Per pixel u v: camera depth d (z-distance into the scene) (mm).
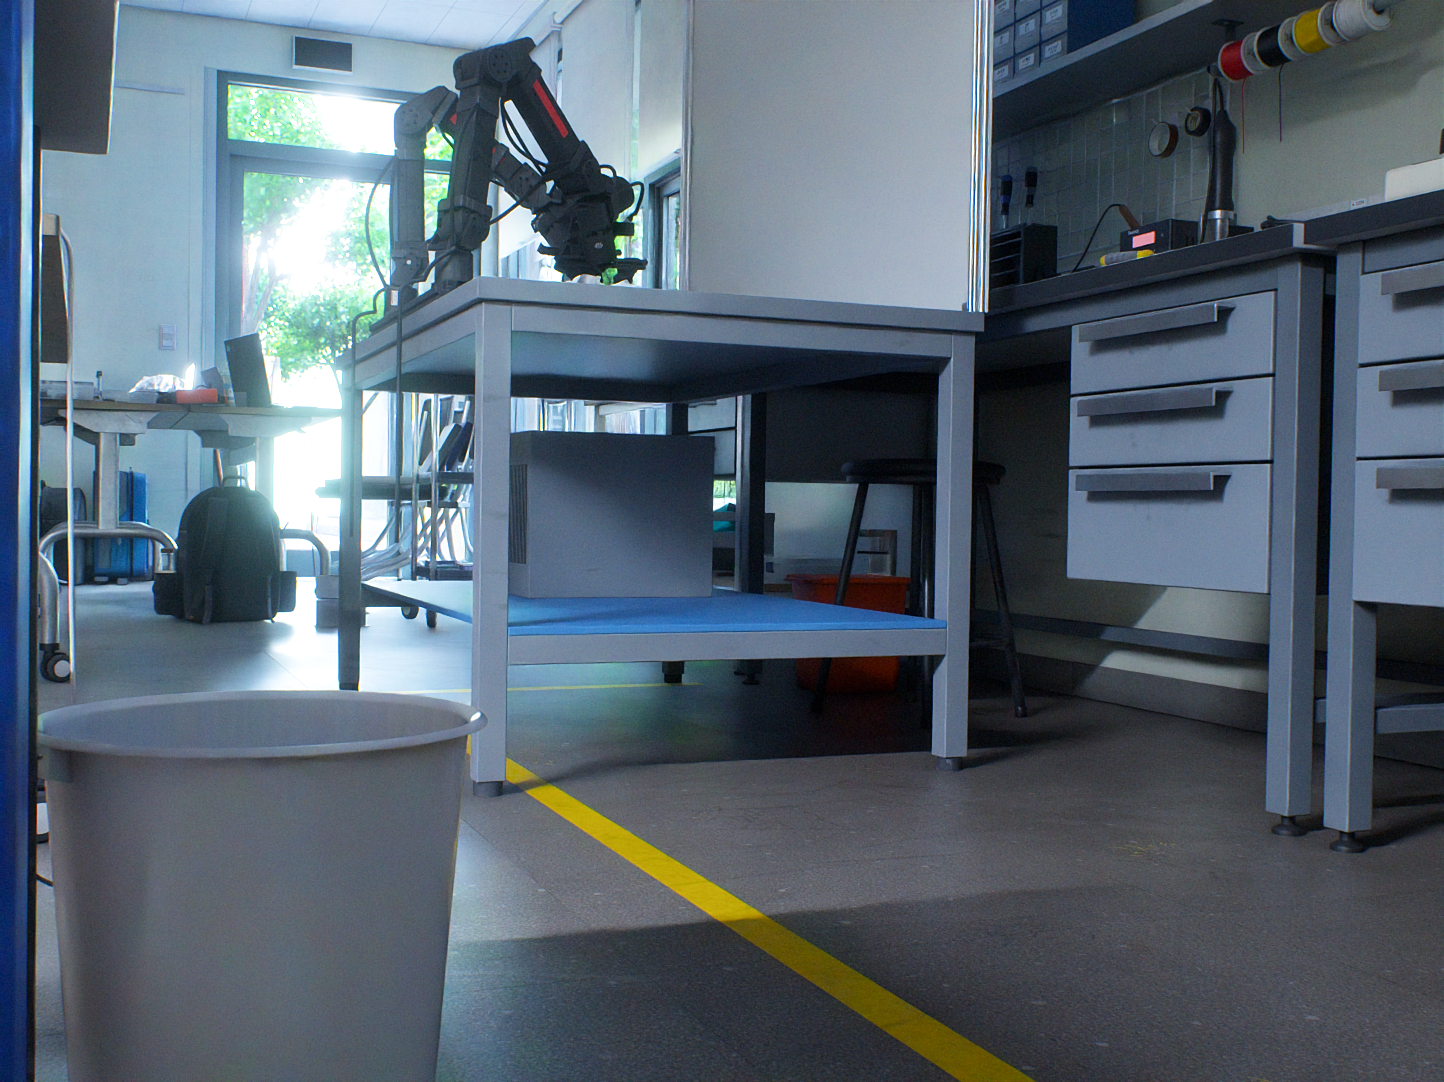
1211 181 2467
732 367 3064
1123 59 3001
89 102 770
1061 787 2275
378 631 4854
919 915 1540
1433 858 1837
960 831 1949
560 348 2748
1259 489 1989
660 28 5903
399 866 912
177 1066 869
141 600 6164
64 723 982
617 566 2859
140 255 7621
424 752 921
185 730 1074
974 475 2927
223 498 5073
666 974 1332
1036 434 3579
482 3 7451
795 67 3048
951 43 2496
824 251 2922
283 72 7857
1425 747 2524
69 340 1906
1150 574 2191
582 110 6822
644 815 2019
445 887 964
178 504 7716
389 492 5554
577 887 1631
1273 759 1968
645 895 1602
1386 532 1794
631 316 2190
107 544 7213
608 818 1995
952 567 2397
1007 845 1872
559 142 2635
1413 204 1726
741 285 3293
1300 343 1935
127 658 3907
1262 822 2038
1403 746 2566
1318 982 1339
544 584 2807
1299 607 1944
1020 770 2420
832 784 2269
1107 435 2286
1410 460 1763
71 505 1920
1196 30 2815
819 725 2890
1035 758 2541
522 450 2843
